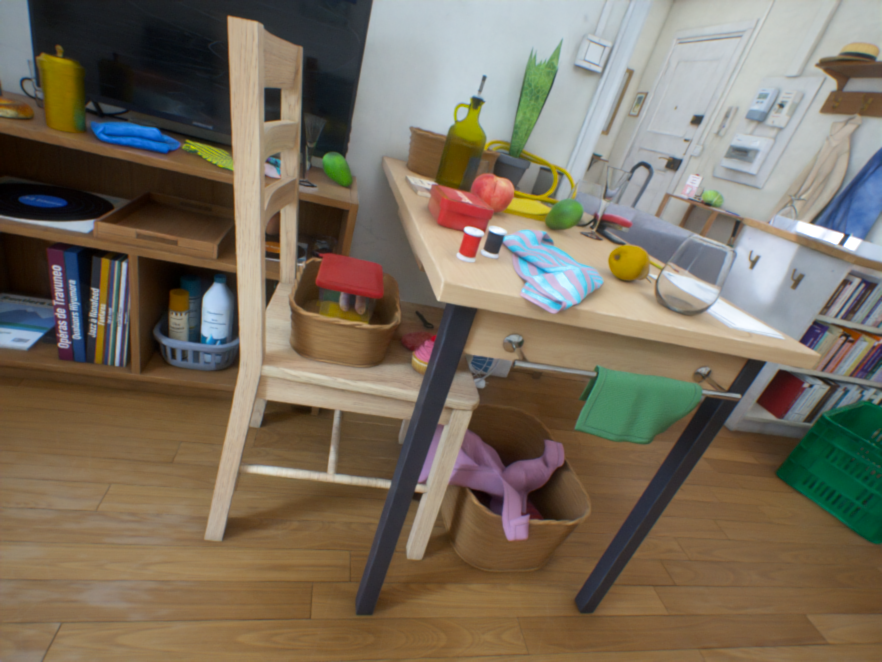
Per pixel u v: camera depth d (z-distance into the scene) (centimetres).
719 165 371.8
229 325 134.6
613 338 68.4
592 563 118.6
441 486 95.7
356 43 114.0
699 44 416.4
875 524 158.8
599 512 136.3
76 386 124.9
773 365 192.5
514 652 93.1
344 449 130.9
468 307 61.2
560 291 60.0
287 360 81.8
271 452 122.7
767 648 110.2
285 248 105.9
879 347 197.1
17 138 124.6
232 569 92.6
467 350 65.2
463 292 55.6
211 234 126.7
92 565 86.3
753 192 340.2
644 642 102.8
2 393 116.1
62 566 84.8
